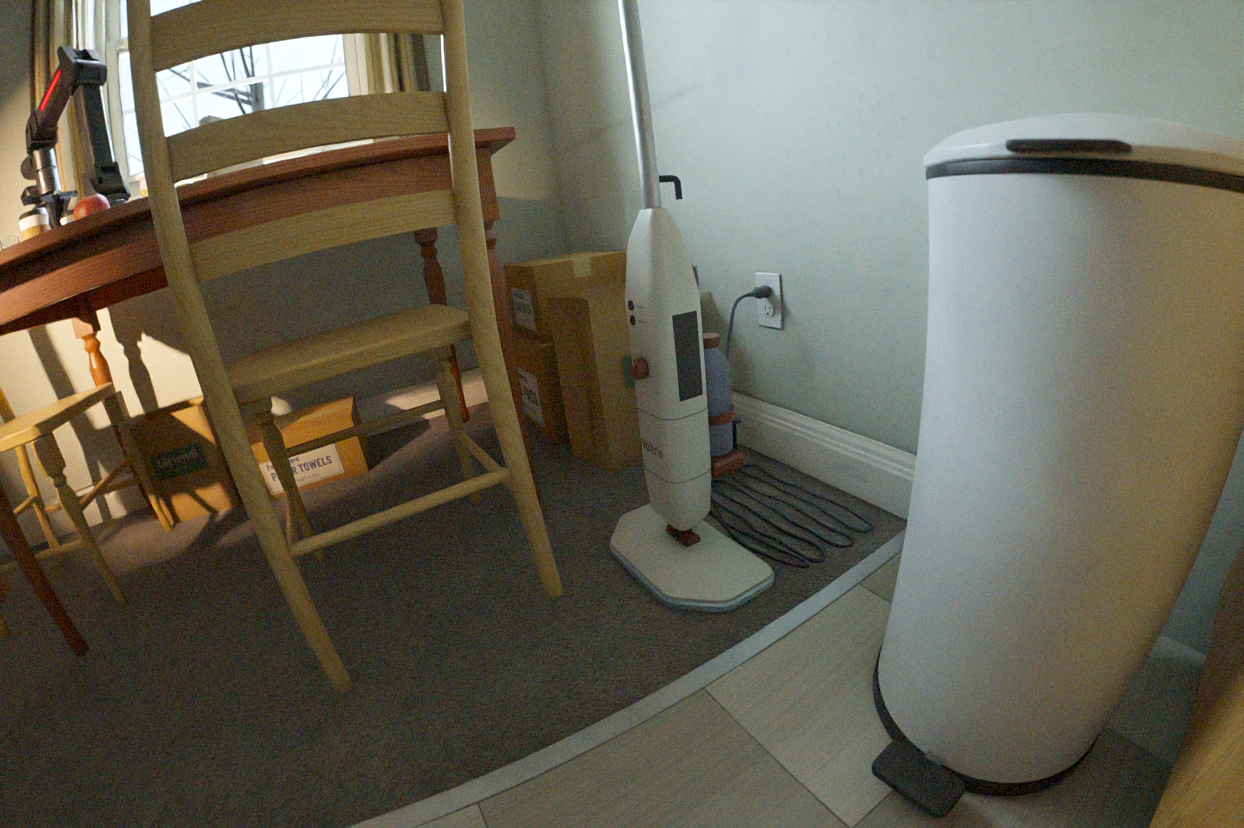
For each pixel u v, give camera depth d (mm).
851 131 734
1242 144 151
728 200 1046
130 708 544
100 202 574
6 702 482
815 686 570
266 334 1382
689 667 634
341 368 617
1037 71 449
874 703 526
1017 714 336
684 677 616
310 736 545
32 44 660
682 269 656
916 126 633
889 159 695
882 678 512
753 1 784
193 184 573
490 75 1496
